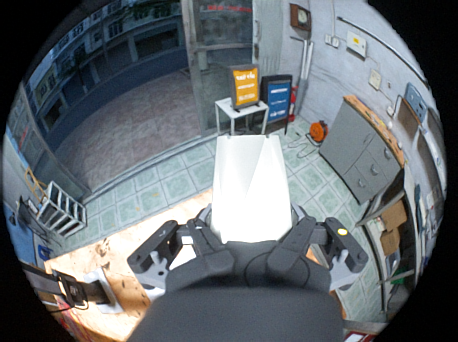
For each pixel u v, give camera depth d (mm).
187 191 1311
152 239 84
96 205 1226
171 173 1428
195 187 1331
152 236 87
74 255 221
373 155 750
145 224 313
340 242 60
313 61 1147
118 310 153
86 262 223
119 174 1455
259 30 795
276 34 857
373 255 704
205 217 118
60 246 775
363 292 464
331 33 589
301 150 1532
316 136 1499
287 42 966
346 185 1236
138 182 1384
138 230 304
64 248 791
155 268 65
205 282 52
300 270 51
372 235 726
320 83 1274
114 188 1351
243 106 1090
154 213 1197
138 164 1519
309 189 1259
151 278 57
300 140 1621
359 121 781
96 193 1315
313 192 1239
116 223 1126
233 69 831
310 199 1202
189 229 98
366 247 803
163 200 1267
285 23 738
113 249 268
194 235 82
